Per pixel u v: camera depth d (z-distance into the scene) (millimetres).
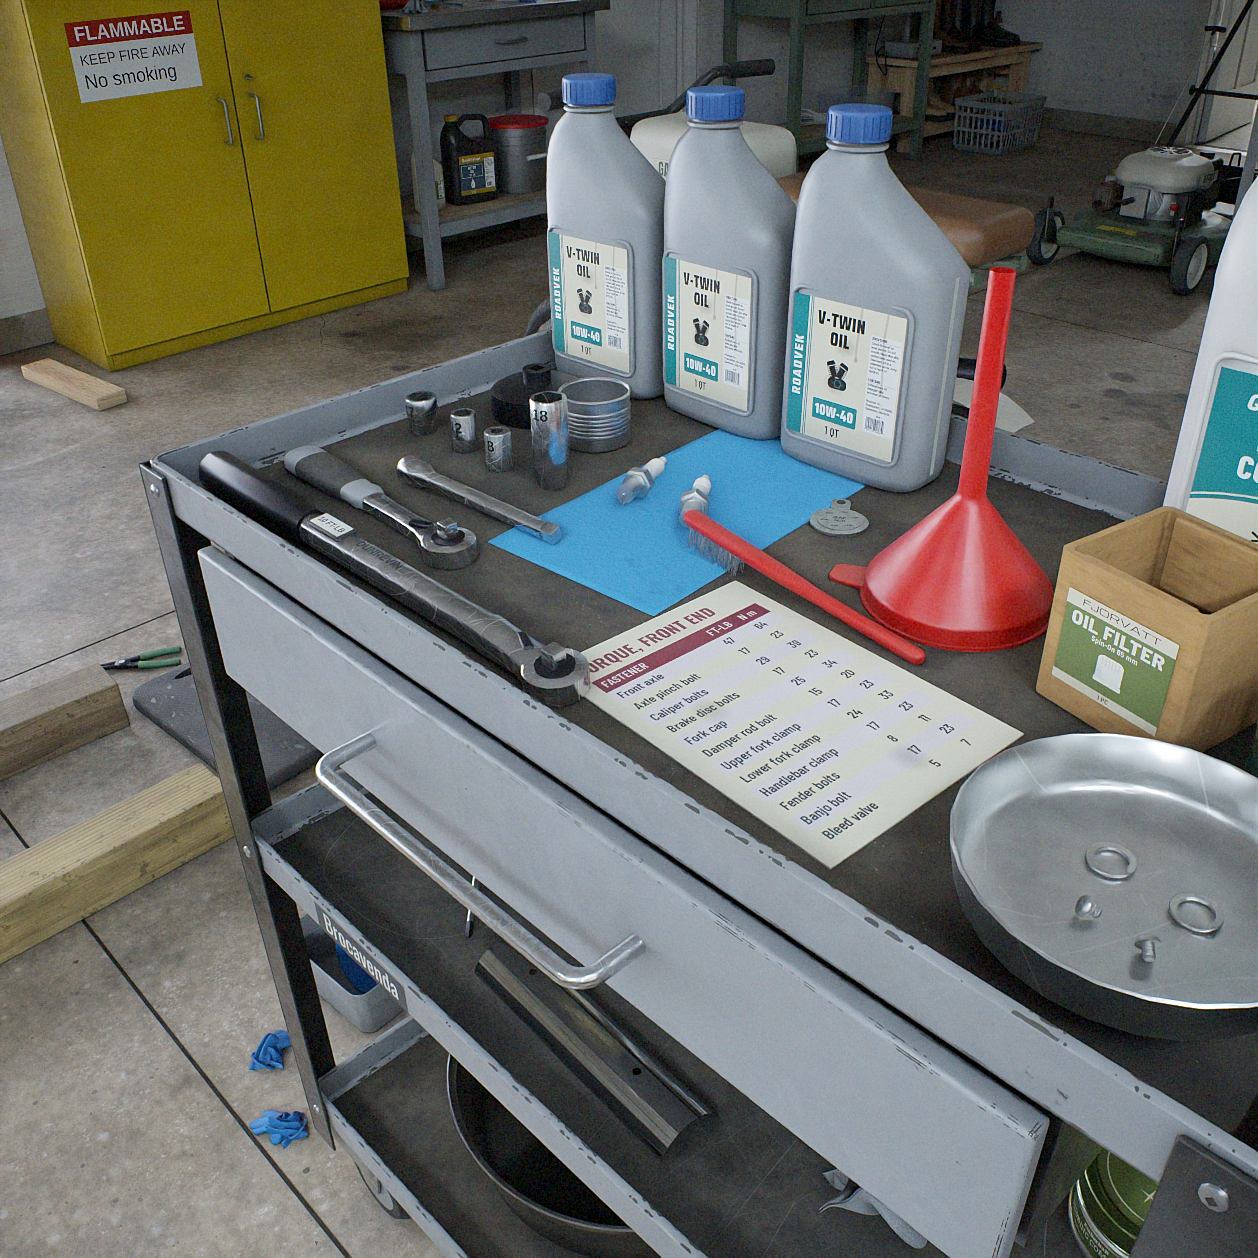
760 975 485
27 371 3459
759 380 848
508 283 4198
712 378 876
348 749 671
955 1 6163
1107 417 3068
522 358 1002
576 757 540
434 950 900
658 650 643
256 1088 1393
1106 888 470
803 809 531
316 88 3608
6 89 3273
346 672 673
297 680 733
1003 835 495
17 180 3482
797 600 686
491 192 4327
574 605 686
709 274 839
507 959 869
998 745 566
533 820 577
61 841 1634
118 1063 1424
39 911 1572
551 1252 1047
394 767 676
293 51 3513
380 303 4032
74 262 3389
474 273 4318
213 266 3598
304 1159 1312
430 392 902
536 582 710
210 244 3564
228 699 931
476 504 780
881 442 782
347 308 3993
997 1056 411
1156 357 3448
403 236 4027
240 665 800
